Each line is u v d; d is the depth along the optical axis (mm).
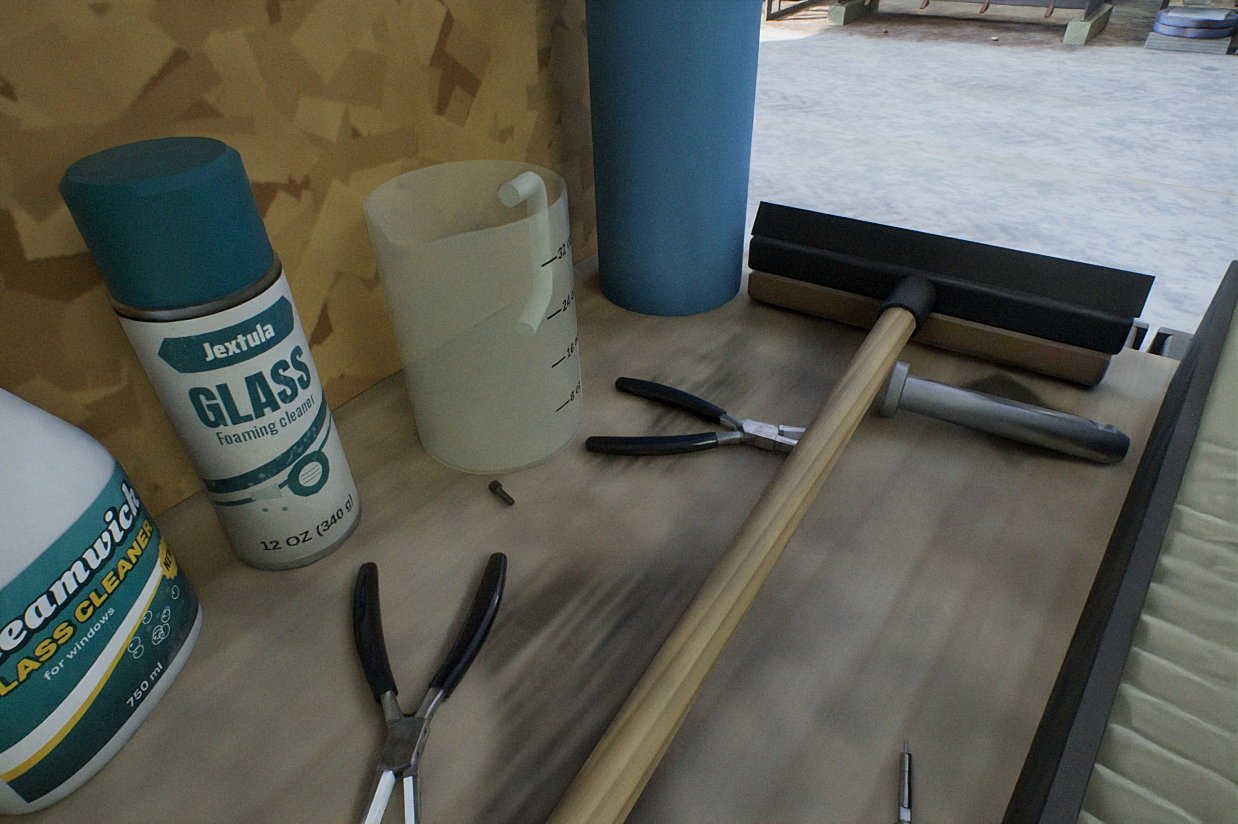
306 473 354
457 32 466
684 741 298
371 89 431
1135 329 991
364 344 489
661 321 566
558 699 315
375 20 418
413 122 462
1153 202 2955
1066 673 281
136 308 287
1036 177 3217
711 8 446
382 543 391
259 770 295
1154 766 210
